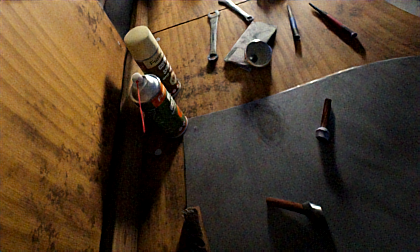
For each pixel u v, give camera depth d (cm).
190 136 48.9
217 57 62.5
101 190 34.3
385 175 29.5
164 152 48.7
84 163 33.7
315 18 55.5
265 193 33.3
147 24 90.3
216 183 38.3
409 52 38.7
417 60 37.3
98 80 46.8
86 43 47.8
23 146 25.6
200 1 86.6
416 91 34.4
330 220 28.4
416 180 28.7
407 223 27.0
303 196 30.9
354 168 30.8
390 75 37.1
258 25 62.7
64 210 26.3
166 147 49.5
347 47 44.9
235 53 59.8
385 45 41.2
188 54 69.4
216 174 39.7
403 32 41.6
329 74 43.0
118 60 58.3
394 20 44.0
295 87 45.1
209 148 44.6
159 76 55.7
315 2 59.3
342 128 34.7
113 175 40.5
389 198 28.2
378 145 31.5
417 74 35.9
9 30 30.8
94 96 43.5
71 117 35.6
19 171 23.5
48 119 31.1
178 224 35.5
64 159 30.5
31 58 32.7
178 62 68.8
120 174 40.1
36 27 36.0
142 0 95.4
